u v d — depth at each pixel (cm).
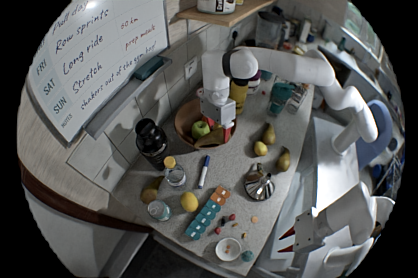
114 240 99.3
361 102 47.6
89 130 38.4
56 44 18.3
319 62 41.4
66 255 44.2
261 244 55.4
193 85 89.4
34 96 18.2
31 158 21.9
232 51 43.8
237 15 49.1
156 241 129.4
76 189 43.3
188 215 60.9
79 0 14.7
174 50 60.7
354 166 74.1
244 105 88.3
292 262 118.7
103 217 60.3
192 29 63.9
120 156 60.4
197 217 58.0
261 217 61.0
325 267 46.7
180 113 75.0
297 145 77.6
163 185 66.3
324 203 64.8
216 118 53.8
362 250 26.4
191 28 62.9
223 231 58.2
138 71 46.0
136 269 111.9
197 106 79.6
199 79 92.2
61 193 36.2
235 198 64.9
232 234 57.7
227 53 42.5
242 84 68.5
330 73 41.1
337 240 54.1
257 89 91.0
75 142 38.4
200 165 71.3
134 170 68.7
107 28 30.1
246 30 119.4
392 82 112.7
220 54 43.1
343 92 44.5
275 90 72.1
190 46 68.3
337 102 46.0
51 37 14.9
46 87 21.7
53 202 31.0
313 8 144.9
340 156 77.3
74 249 54.2
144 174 68.1
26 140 19.0
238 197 65.1
